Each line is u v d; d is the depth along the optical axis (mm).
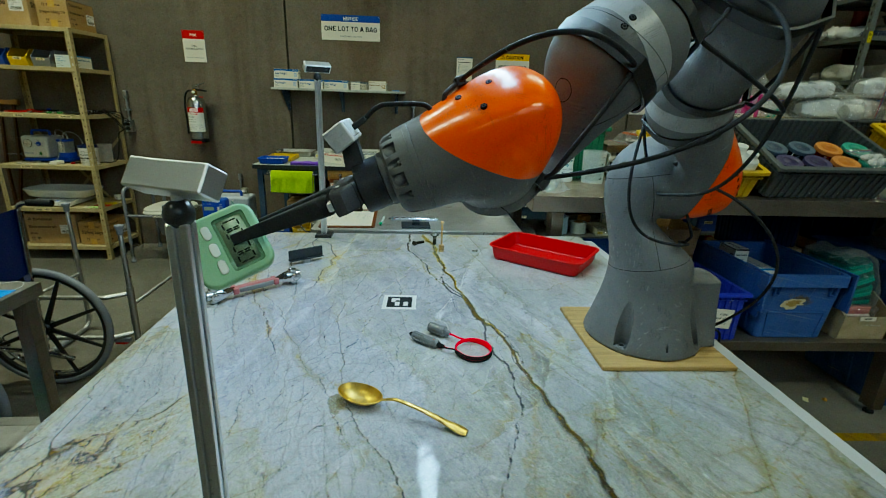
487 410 790
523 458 687
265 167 3485
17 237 2017
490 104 468
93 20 3753
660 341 939
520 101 463
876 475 688
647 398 838
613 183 944
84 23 3651
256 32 3940
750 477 669
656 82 529
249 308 1137
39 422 1460
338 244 1648
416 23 3979
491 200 524
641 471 671
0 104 3984
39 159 3875
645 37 499
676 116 734
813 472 684
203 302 454
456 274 1400
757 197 1954
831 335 2183
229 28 3922
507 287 1314
